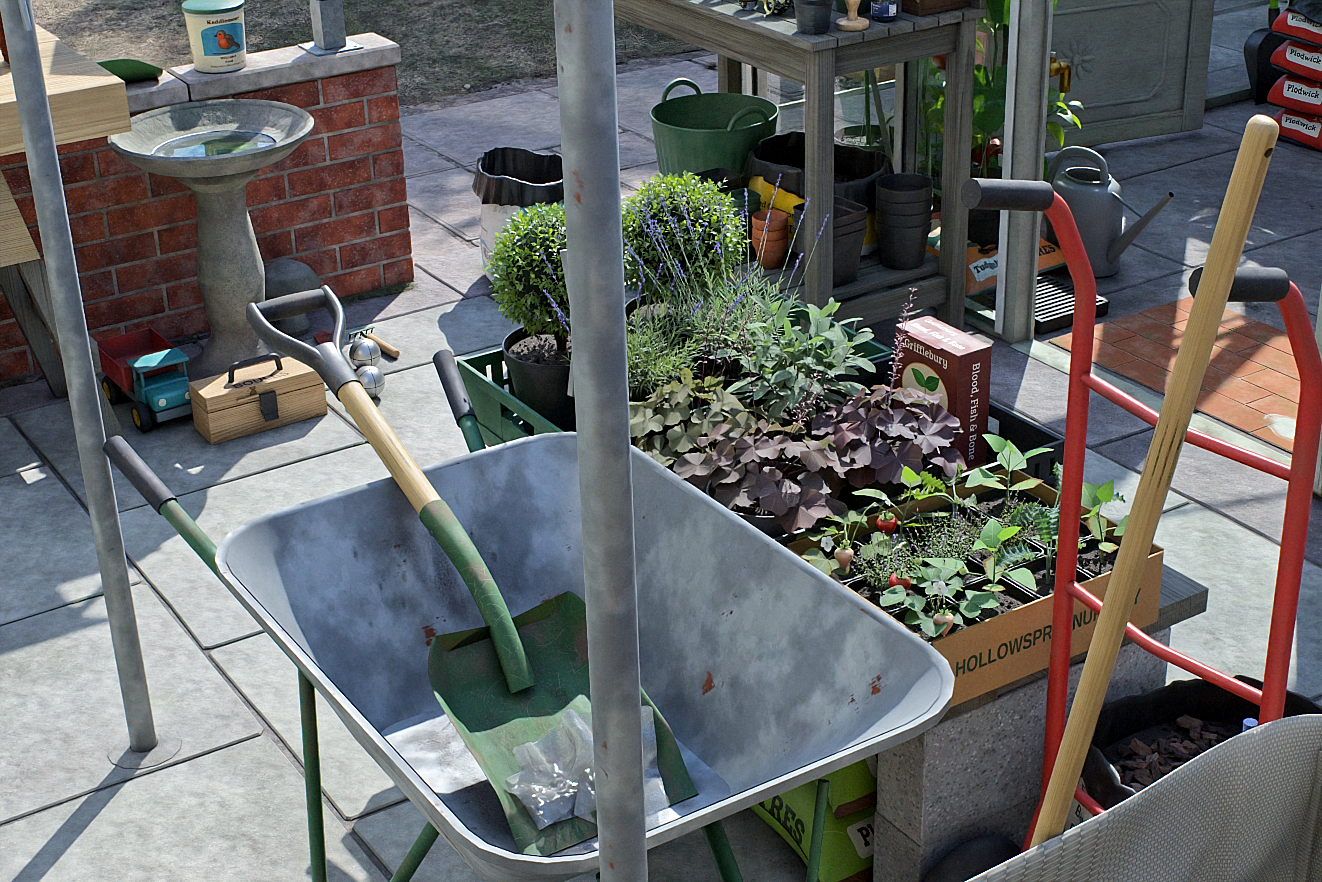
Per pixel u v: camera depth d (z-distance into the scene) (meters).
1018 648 2.551
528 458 2.835
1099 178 5.012
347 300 4.967
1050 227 5.010
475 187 4.968
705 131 4.759
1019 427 3.008
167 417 4.288
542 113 6.754
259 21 7.635
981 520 2.791
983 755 2.630
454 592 2.757
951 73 4.358
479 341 4.718
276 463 4.159
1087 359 2.293
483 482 2.799
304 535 2.670
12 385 4.564
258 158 4.147
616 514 1.543
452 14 7.648
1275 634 2.137
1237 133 6.007
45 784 3.148
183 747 3.230
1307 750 1.938
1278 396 4.301
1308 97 5.797
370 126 4.857
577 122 1.403
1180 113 5.918
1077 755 1.787
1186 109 5.920
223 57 4.588
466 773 2.564
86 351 2.911
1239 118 6.134
